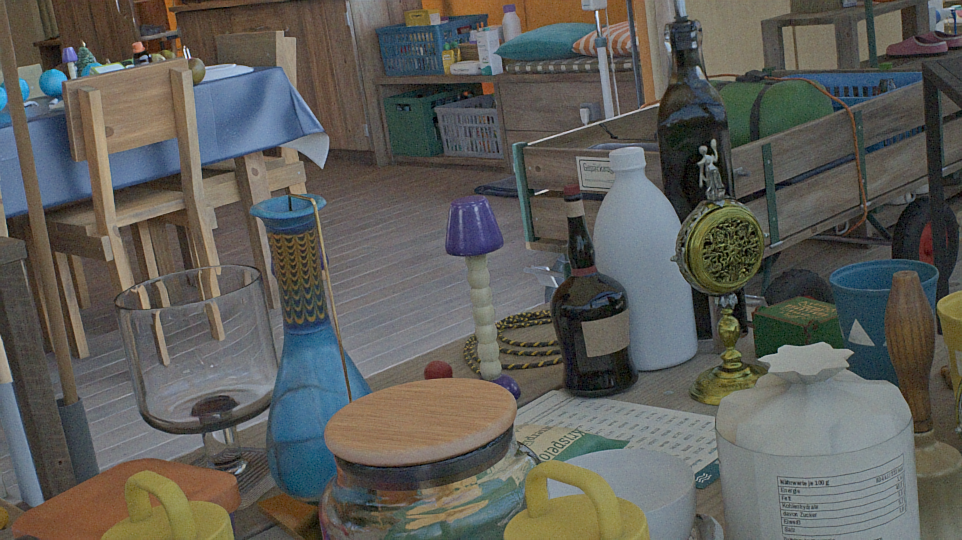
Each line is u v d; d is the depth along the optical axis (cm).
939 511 70.4
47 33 950.9
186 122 373.2
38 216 219.7
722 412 64.2
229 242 539.0
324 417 84.0
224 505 82.7
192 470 86.6
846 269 95.1
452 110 612.2
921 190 422.1
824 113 313.9
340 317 407.3
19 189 358.8
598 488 44.9
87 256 373.8
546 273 330.3
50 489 216.7
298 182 440.7
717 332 98.8
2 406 243.7
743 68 410.0
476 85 644.3
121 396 363.5
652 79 381.3
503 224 497.6
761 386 64.8
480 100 641.1
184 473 86.3
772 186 288.5
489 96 641.5
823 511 59.3
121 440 329.2
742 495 61.6
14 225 405.0
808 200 298.8
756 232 96.2
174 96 374.0
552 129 555.3
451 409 60.6
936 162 152.8
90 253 371.8
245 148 404.9
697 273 95.6
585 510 47.6
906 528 60.9
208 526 51.1
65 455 217.5
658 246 103.5
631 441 93.2
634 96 515.4
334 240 514.2
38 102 415.9
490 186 550.0
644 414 97.7
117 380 378.5
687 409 97.5
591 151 303.4
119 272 367.7
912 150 326.1
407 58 635.3
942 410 90.6
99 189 361.2
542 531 46.5
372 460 57.2
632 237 103.4
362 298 424.8
